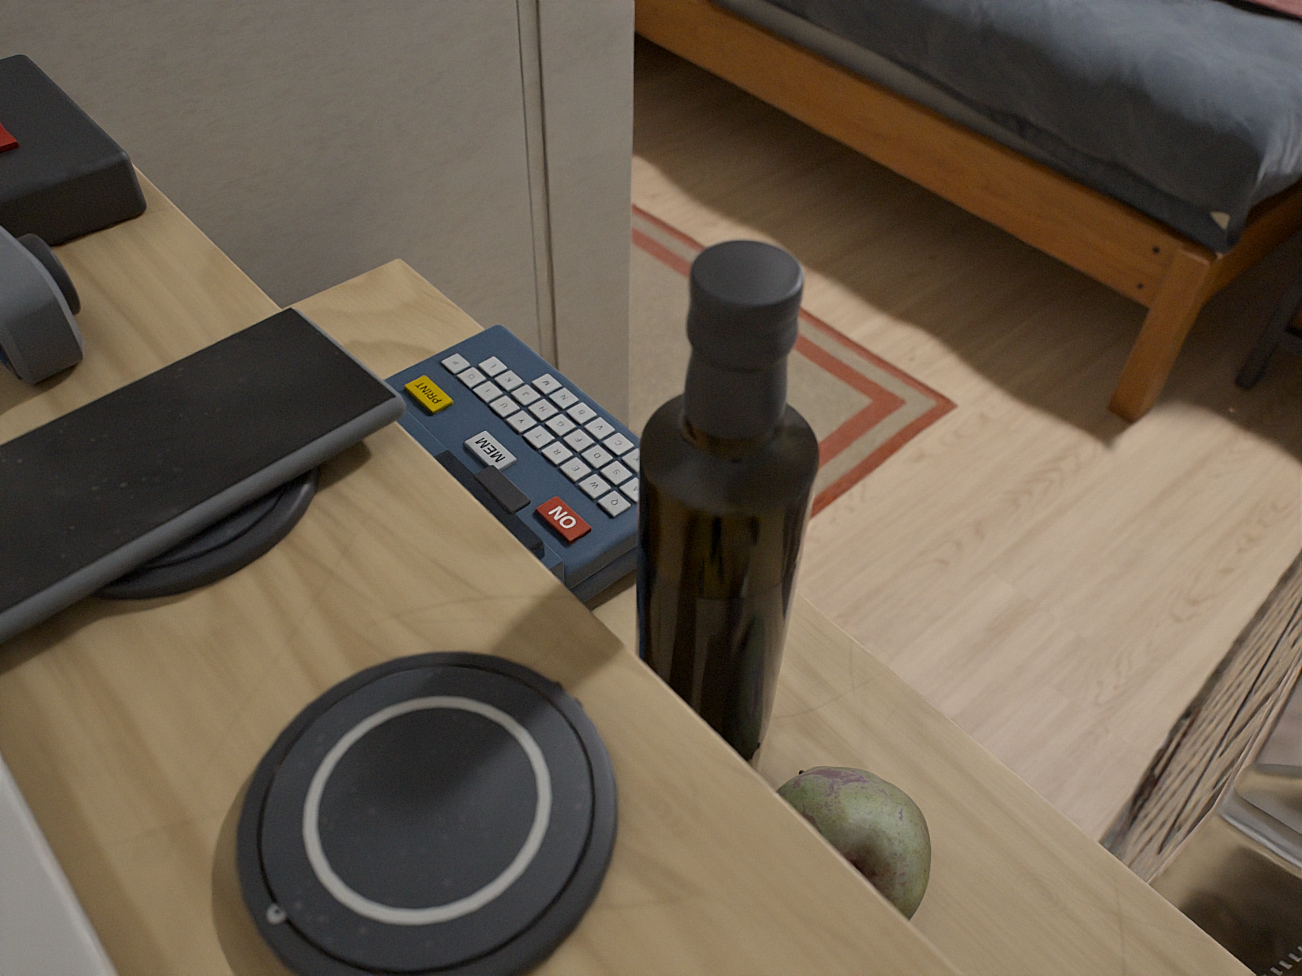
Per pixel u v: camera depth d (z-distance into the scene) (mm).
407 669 322
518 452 610
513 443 615
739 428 329
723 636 385
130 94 678
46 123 472
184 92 700
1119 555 1803
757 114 2777
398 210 868
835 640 577
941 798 517
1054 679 1633
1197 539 1832
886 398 2045
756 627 386
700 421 333
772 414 331
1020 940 472
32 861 265
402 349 729
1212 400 2074
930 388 2068
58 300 384
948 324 2210
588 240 1040
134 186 468
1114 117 1797
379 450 384
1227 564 1796
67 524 332
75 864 279
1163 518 1862
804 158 2636
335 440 364
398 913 265
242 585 342
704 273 305
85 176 451
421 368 656
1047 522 1849
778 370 321
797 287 302
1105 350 2168
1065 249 1975
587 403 639
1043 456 1957
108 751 301
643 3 2521
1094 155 1878
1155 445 1985
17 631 314
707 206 2481
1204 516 1868
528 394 640
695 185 2540
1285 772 515
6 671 318
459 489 372
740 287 300
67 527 332
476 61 837
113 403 369
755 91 2382
